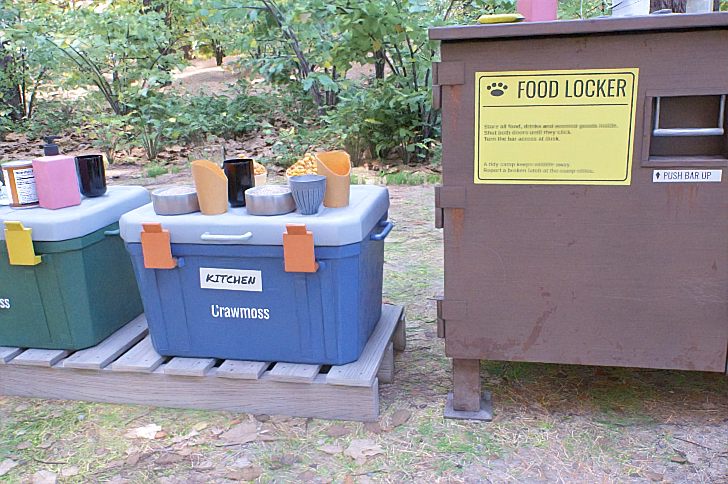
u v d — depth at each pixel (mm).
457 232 1425
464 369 1545
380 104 5131
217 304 1598
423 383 1725
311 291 1533
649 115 1280
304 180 1585
